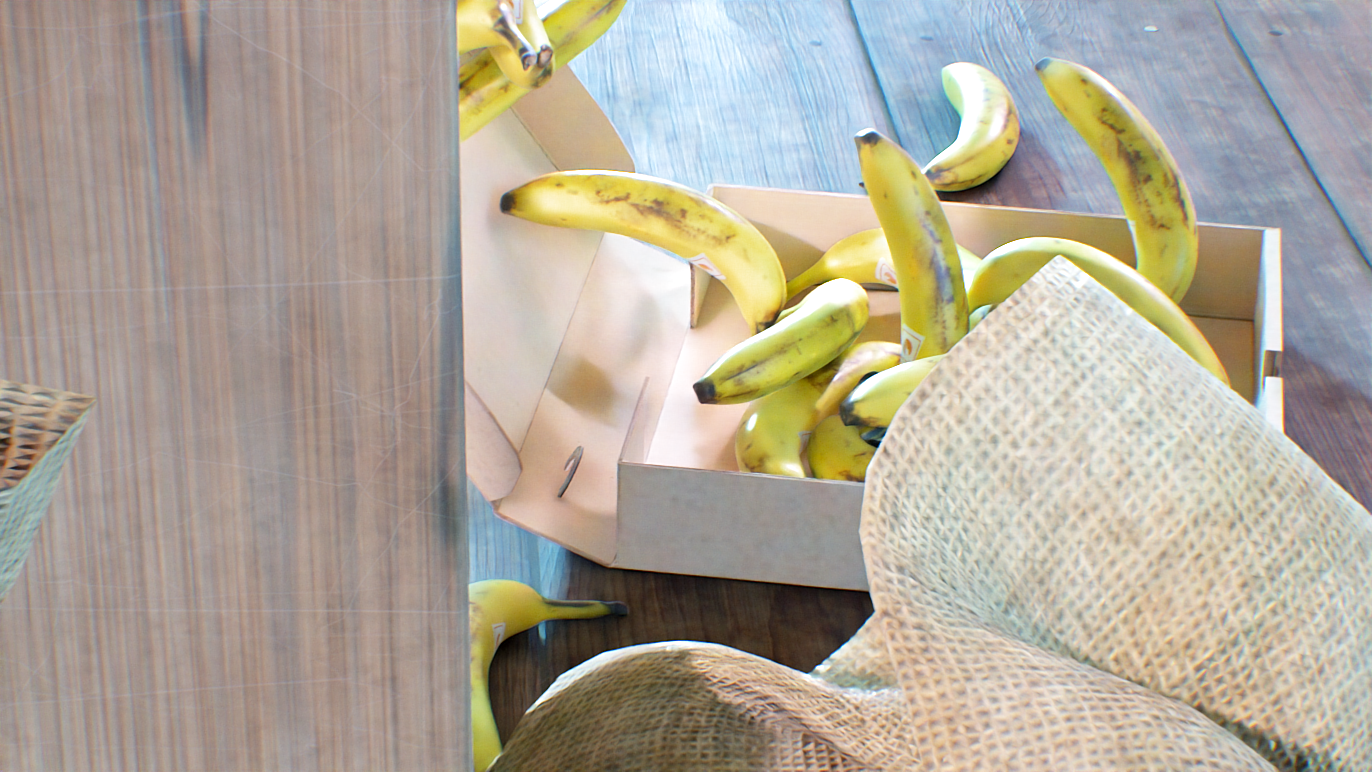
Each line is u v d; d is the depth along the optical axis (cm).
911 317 190.7
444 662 95.1
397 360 90.1
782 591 178.4
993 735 58.9
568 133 206.2
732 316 204.9
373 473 91.8
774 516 176.7
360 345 89.8
